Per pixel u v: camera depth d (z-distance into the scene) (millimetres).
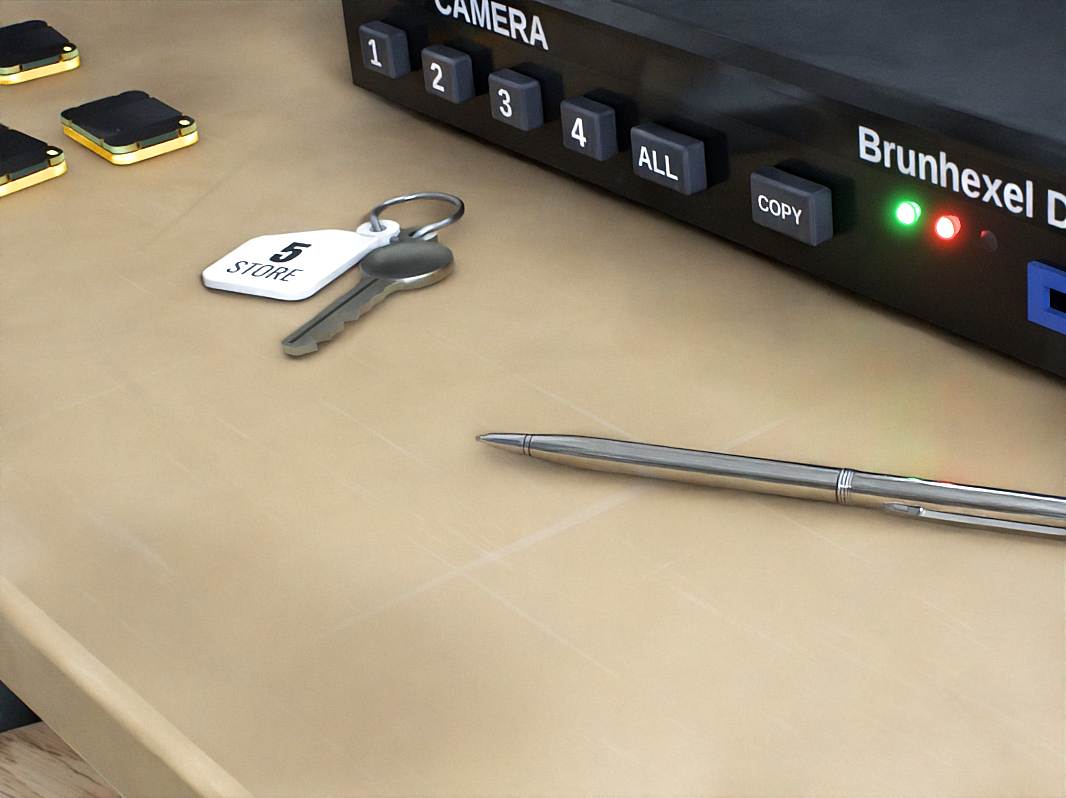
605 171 616
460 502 493
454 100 652
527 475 500
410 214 632
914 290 532
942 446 494
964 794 391
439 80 654
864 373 526
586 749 412
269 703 435
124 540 493
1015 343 511
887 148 522
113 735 444
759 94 553
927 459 490
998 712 410
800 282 571
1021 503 457
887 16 577
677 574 460
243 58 760
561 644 442
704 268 583
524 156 661
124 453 528
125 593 474
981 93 526
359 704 432
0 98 749
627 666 434
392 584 467
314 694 436
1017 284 504
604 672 433
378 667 442
